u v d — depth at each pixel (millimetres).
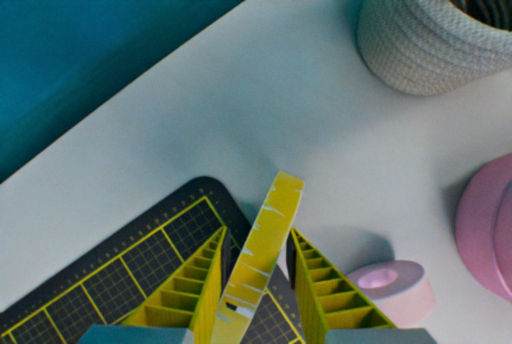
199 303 94
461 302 251
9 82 255
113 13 260
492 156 251
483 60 161
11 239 291
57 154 287
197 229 271
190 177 275
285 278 263
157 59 363
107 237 281
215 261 126
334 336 74
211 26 275
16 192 291
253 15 272
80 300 280
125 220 280
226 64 273
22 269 290
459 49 161
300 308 127
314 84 266
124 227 277
